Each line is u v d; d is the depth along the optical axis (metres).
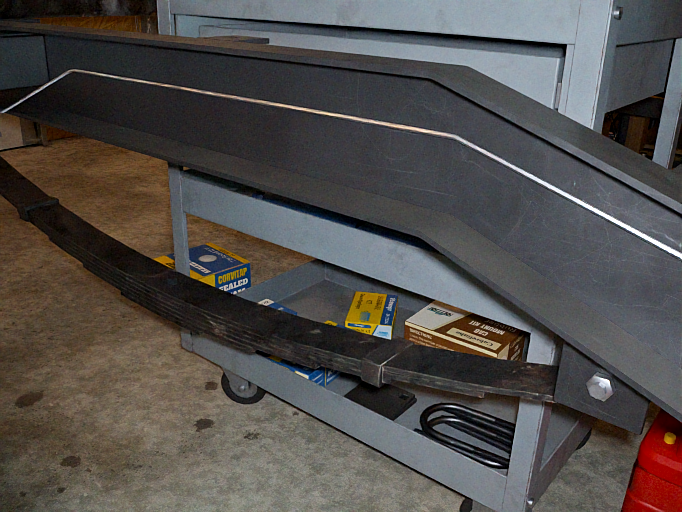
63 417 1.335
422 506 1.135
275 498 1.144
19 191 1.256
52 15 1.146
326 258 1.015
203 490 1.156
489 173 0.565
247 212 1.103
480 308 0.861
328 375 1.226
